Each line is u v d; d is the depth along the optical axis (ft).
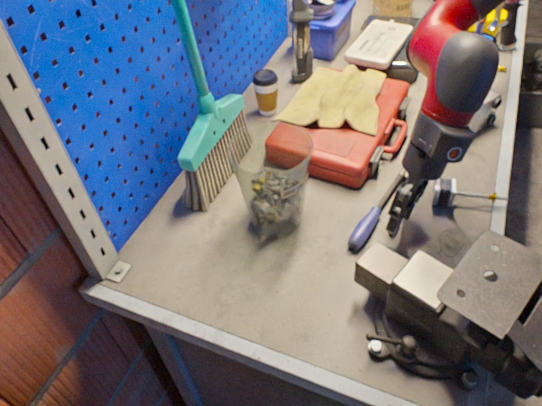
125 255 2.976
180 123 3.306
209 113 3.013
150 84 2.879
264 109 3.837
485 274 2.638
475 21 2.570
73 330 2.981
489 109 3.418
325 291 2.655
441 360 2.226
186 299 2.701
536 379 1.800
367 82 3.568
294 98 3.667
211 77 3.560
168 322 2.605
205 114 3.016
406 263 2.301
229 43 3.698
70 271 2.826
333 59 4.459
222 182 3.310
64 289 2.814
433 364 2.232
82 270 2.926
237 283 2.747
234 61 3.852
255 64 4.252
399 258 2.415
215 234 3.032
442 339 2.172
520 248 2.002
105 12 2.390
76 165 2.456
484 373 2.251
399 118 3.720
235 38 3.772
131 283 2.817
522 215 6.677
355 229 2.847
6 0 1.876
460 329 1.936
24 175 2.341
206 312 2.628
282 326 2.524
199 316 2.614
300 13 3.782
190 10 3.090
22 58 2.006
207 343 2.537
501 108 3.692
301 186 2.681
